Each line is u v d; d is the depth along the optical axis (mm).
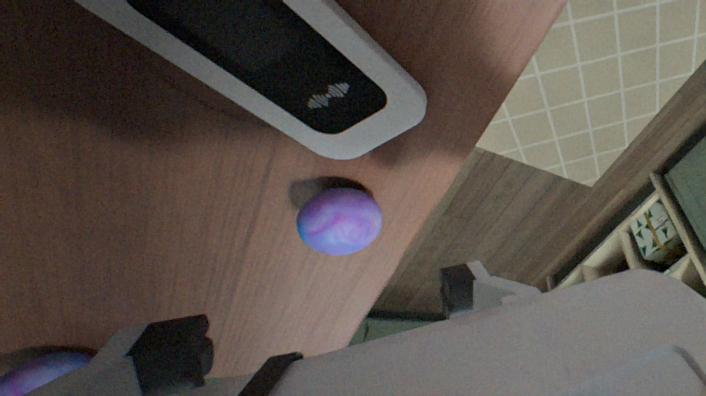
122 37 126
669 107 1406
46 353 219
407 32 150
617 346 90
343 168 186
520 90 1175
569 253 1933
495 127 1248
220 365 275
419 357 79
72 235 171
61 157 147
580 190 1603
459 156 201
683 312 107
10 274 177
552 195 1575
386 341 83
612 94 1286
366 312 280
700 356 89
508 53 168
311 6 125
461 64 165
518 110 1226
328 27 131
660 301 111
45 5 116
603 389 79
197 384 92
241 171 172
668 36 1186
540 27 164
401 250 241
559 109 1269
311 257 223
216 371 279
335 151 165
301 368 73
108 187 160
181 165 163
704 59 1290
